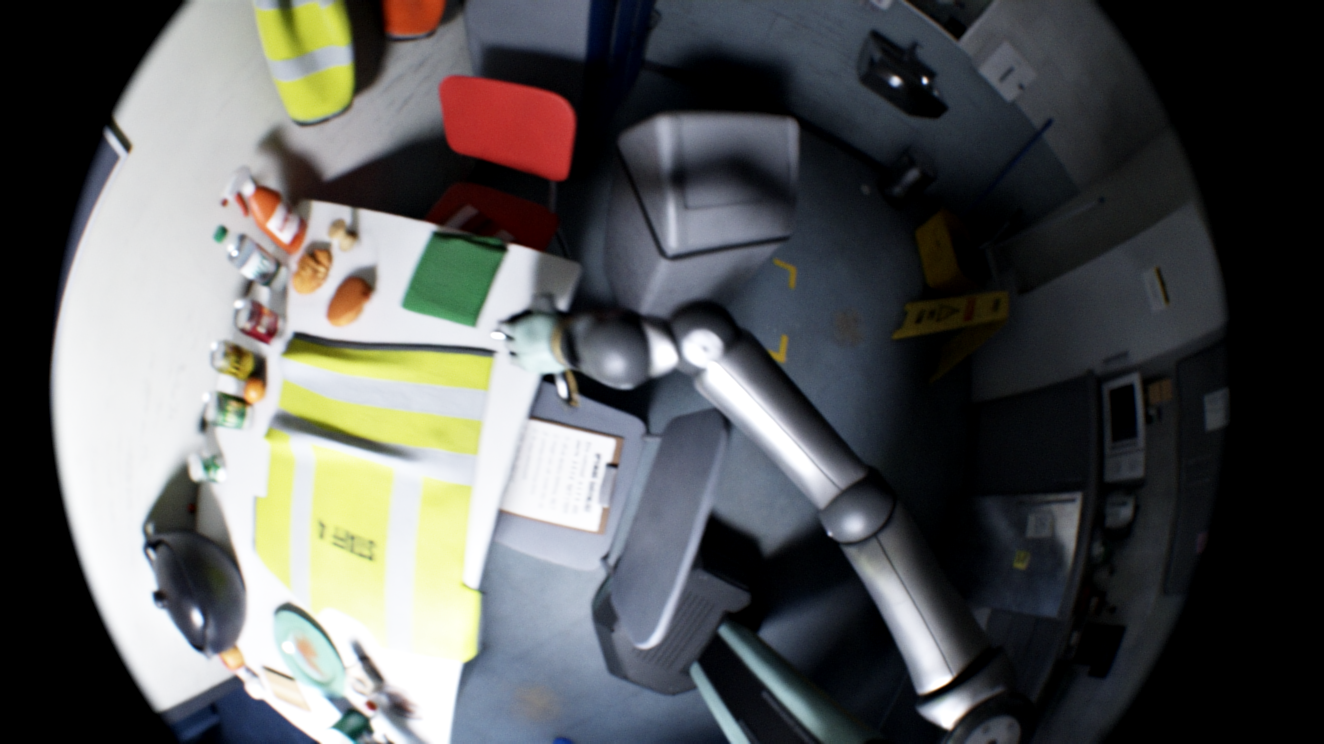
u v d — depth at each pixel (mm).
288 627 340
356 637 387
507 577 1094
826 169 1783
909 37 938
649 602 474
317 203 537
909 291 1683
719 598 950
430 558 453
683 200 664
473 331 542
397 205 948
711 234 728
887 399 1493
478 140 744
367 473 461
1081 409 766
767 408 324
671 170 621
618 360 323
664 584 460
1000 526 1048
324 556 410
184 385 317
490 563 1096
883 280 1655
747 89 1719
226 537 351
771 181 695
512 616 1062
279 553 385
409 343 520
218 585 243
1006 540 980
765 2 1117
